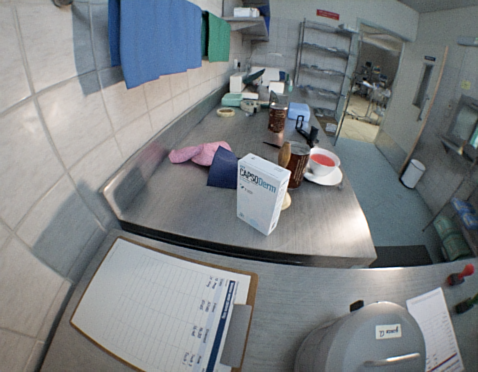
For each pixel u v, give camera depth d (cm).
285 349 20.2
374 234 137.6
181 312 24.0
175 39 35.9
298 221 39.6
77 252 27.0
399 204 166.7
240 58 165.0
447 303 18.4
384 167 226.8
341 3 151.0
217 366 17.9
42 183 19.0
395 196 177.3
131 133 41.6
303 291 27.5
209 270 30.1
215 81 102.0
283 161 36.2
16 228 13.7
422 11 99.1
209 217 40.0
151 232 38.4
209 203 43.3
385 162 238.9
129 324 21.0
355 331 12.8
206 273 29.6
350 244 34.5
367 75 648.0
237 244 35.0
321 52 211.7
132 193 42.9
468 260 24.1
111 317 21.1
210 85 95.0
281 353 19.7
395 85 211.7
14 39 6.8
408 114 186.4
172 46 36.4
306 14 177.7
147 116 46.9
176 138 63.5
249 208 35.6
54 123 19.5
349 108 484.5
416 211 157.2
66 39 15.3
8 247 11.6
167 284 27.4
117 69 30.7
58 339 14.5
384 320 12.8
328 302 25.6
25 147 14.7
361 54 676.0
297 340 21.1
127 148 41.1
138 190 45.4
